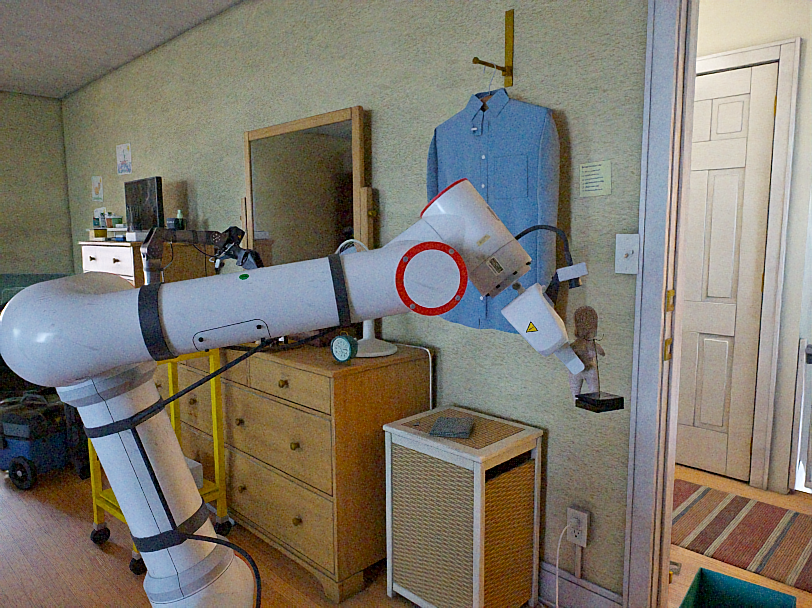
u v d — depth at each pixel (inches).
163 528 28.94
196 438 106.88
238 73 123.17
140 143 161.63
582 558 76.10
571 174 72.11
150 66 152.62
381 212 96.55
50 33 138.12
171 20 130.10
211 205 136.70
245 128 123.27
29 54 154.29
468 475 69.54
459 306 79.96
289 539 87.57
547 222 69.05
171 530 28.86
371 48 94.59
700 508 106.42
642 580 69.75
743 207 112.88
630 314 68.53
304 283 23.98
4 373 167.19
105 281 28.07
